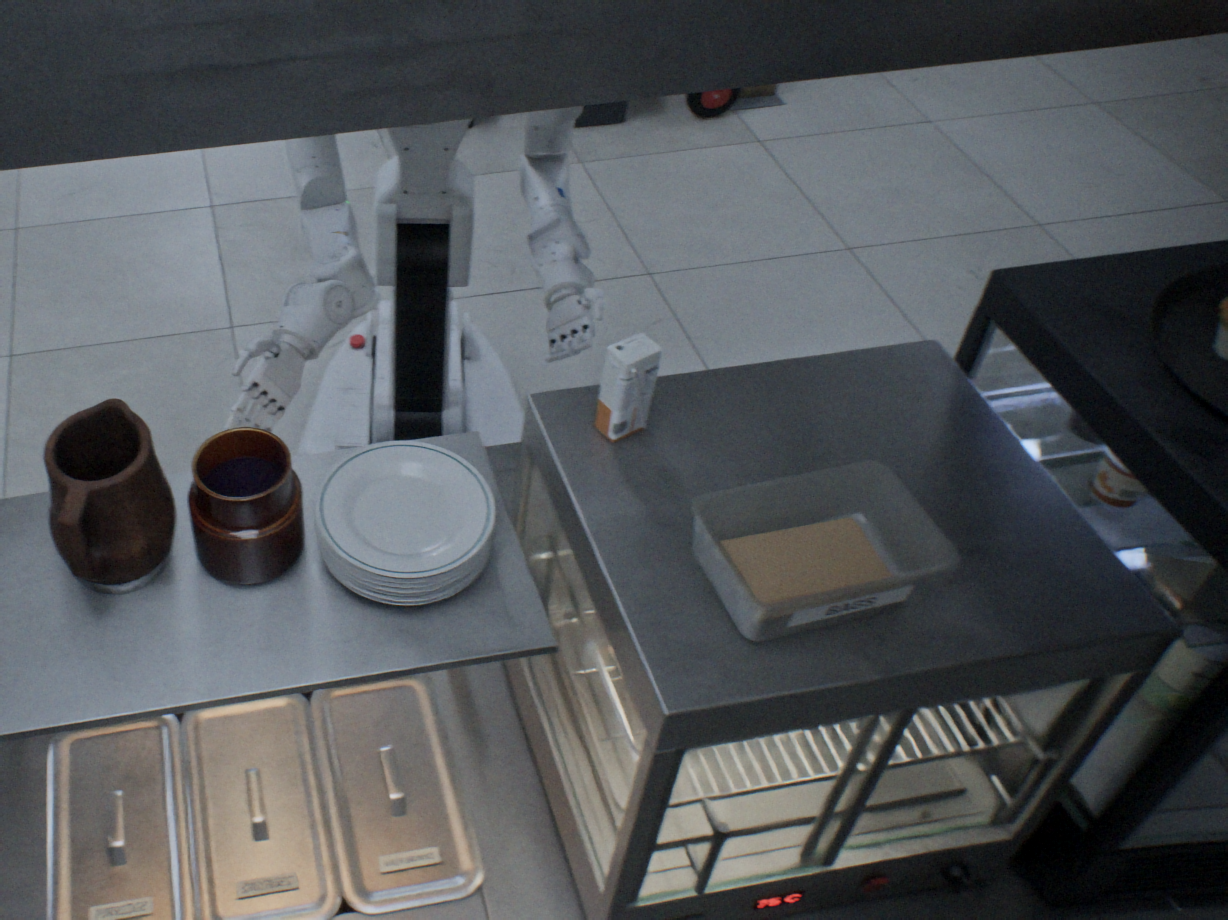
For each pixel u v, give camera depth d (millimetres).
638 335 1273
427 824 1535
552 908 1453
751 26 1203
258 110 1184
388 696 1674
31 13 1054
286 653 1217
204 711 1662
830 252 3856
